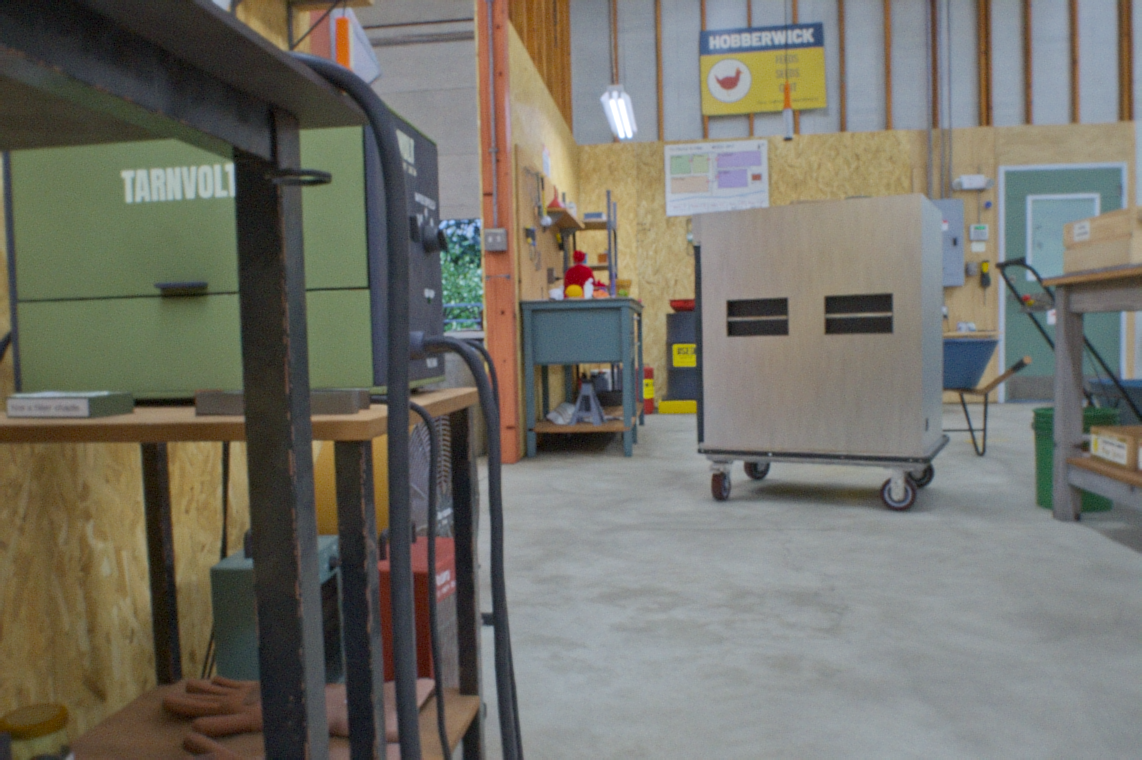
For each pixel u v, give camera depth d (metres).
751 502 3.569
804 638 1.972
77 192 1.021
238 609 1.435
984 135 7.666
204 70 0.565
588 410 5.163
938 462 4.476
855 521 3.159
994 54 7.690
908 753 1.416
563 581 2.491
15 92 0.597
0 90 0.590
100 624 1.358
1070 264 2.990
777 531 3.039
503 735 1.027
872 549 2.750
